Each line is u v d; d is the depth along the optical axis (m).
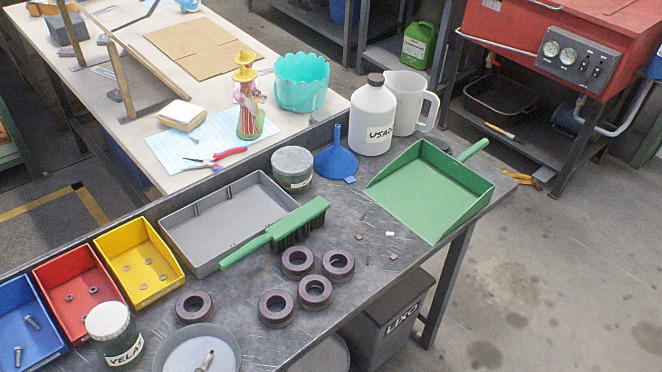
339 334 1.798
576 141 2.258
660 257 2.239
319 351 1.633
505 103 2.811
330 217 1.146
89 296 0.964
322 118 1.538
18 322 0.918
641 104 2.293
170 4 2.172
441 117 2.835
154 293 0.935
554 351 1.880
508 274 2.136
